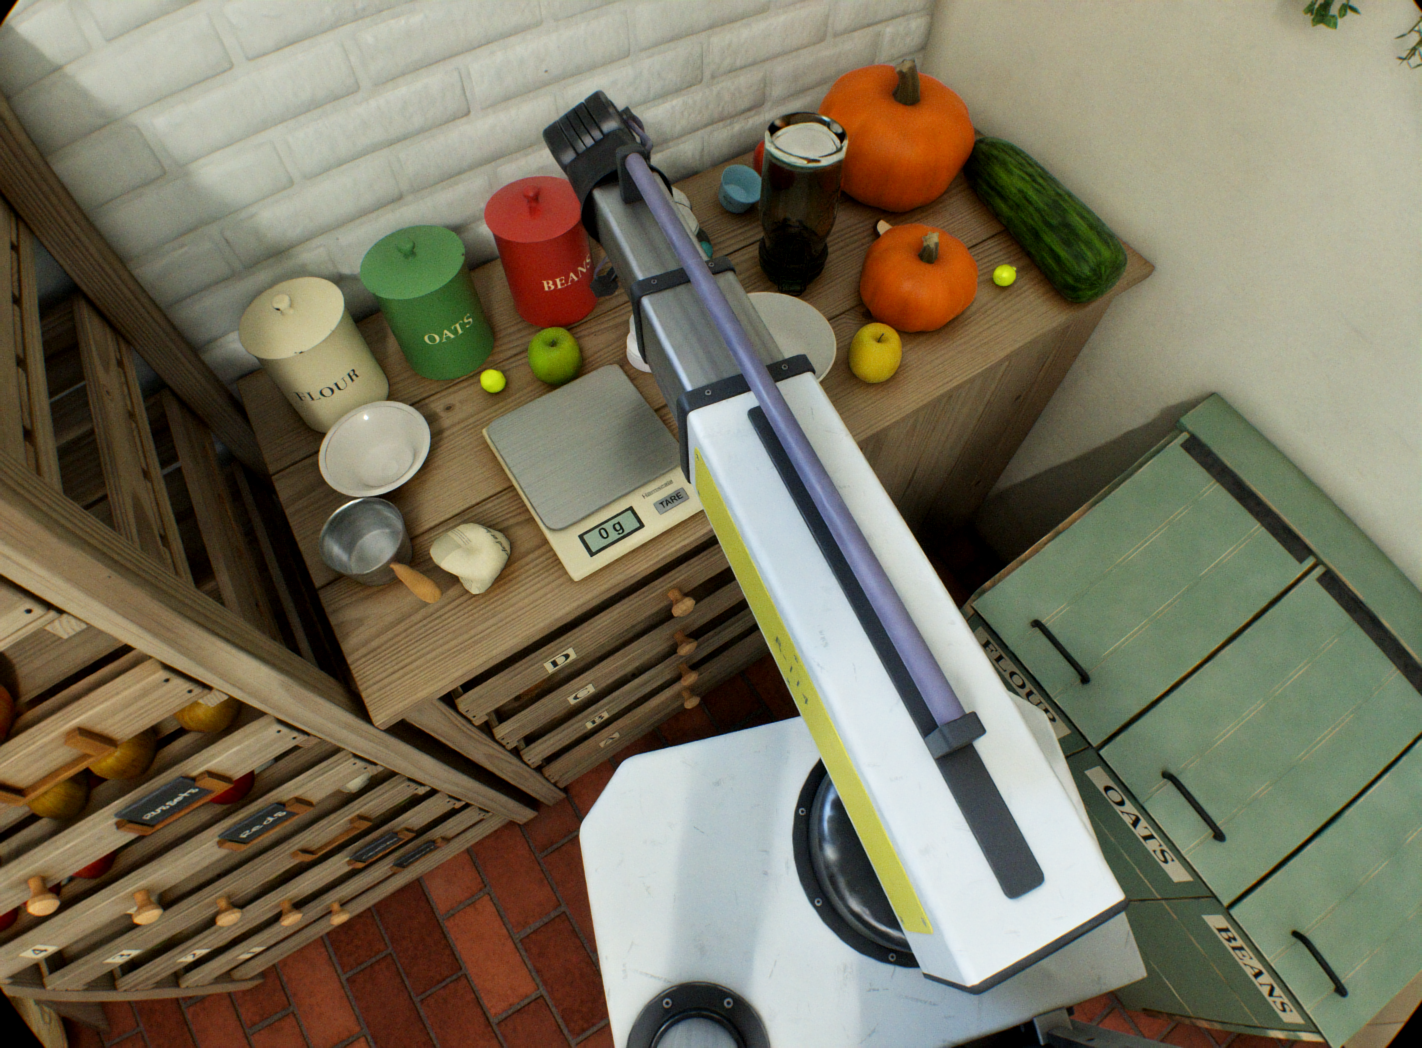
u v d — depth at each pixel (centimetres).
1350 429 91.1
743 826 49.5
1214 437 102.9
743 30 98.9
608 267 104.0
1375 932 78.5
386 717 73.3
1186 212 97.3
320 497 85.6
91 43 57.1
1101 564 102.2
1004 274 100.3
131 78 61.8
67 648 56.6
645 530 82.1
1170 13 84.1
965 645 39.7
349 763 80.8
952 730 34.5
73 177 64.7
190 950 98.7
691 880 47.9
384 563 75.4
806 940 46.1
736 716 164.4
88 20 55.3
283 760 85.5
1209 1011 105.5
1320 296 86.5
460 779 107.3
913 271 90.5
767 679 168.5
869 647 39.6
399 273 81.7
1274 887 84.5
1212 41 81.6
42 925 69.7
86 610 42.0
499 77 84.9
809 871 48.0
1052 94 105.7
